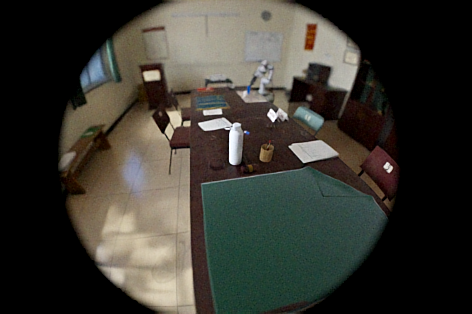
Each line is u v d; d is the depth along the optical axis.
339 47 2.862
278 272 0.518
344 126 2.839
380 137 2.201
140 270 1.086
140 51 3.923
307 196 0.797
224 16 3.800
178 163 2.158
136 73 4.271
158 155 2.308
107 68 2.903
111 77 3.048
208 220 0.693
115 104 3.209
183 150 2.413
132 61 4.034
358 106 2.451
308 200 0.777
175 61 4.323
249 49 4.492
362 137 2.475
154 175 1.963
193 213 0.721
